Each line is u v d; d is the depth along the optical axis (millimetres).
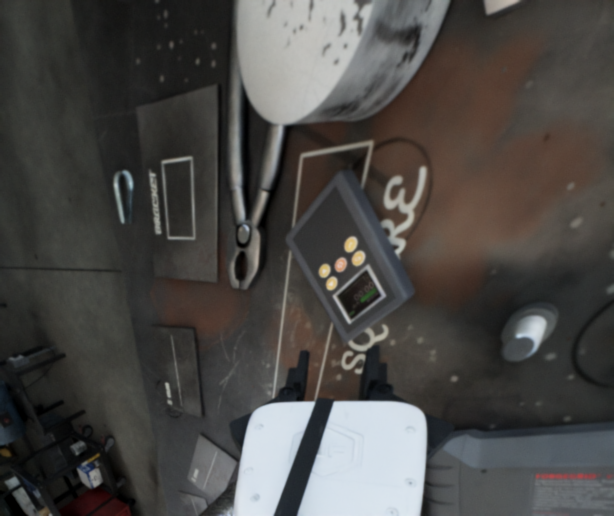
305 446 177
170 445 729
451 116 233
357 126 266
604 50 186
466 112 228
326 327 371
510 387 297
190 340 504
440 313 299
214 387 539
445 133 239
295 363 420
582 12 184
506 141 224
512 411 306
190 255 424
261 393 483
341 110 220
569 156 212
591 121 201
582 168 212
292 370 247
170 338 530
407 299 293
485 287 271
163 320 527
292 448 186
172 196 394
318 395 425
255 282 394
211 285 435
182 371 556
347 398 402
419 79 233
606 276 229
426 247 280
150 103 352
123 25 331
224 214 372
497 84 214
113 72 363
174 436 698
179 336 514
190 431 651
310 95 195
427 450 184
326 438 182
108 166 433
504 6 190
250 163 328
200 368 535
